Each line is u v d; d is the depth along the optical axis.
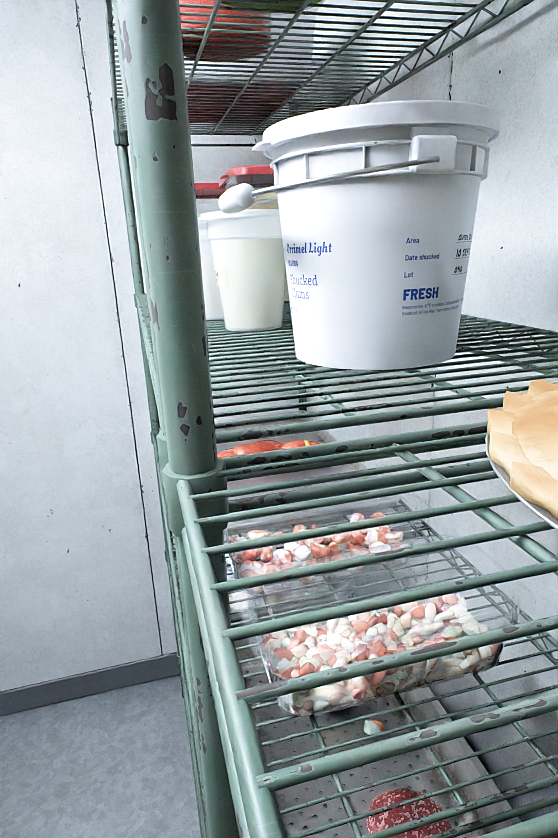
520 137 0.671
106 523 1.690
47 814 1.459
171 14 0.217
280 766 0.848
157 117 0.223
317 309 0.478
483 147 0.443
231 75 0.915
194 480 0.268
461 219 0.449
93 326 1.518
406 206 0.423
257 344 0.637
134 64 0.219
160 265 0.242
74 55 1.334
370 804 0.777
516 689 0.812
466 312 0.820
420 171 0.403
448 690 1.017
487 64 0.714
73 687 1.809
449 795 0.795
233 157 1.490
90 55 1.342
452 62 0.785
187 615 0.304
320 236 0.450
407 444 0.300
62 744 1.660
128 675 1.851
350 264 0.445
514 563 0.780
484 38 0.715
